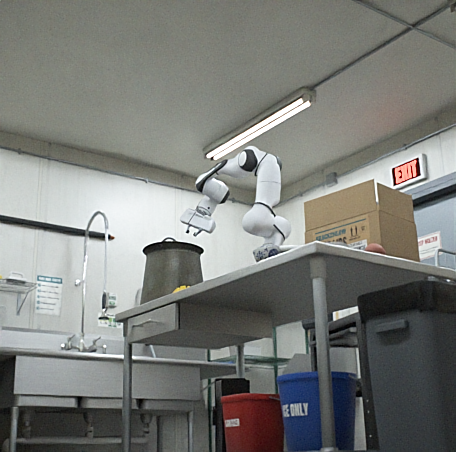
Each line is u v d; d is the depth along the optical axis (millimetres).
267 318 3298
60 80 4765
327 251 2394
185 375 5071
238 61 4586
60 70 4645
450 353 2134
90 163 5842
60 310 5352
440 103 5181
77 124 5382
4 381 4553
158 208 6114
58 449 5073
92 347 5075
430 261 5329
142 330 3213
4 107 5104
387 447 2168
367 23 4215
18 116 5239
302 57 4556
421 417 2087
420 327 2135
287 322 3529
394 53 4532
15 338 5040
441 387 2078
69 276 5471
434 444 2041
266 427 2685
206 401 5885
